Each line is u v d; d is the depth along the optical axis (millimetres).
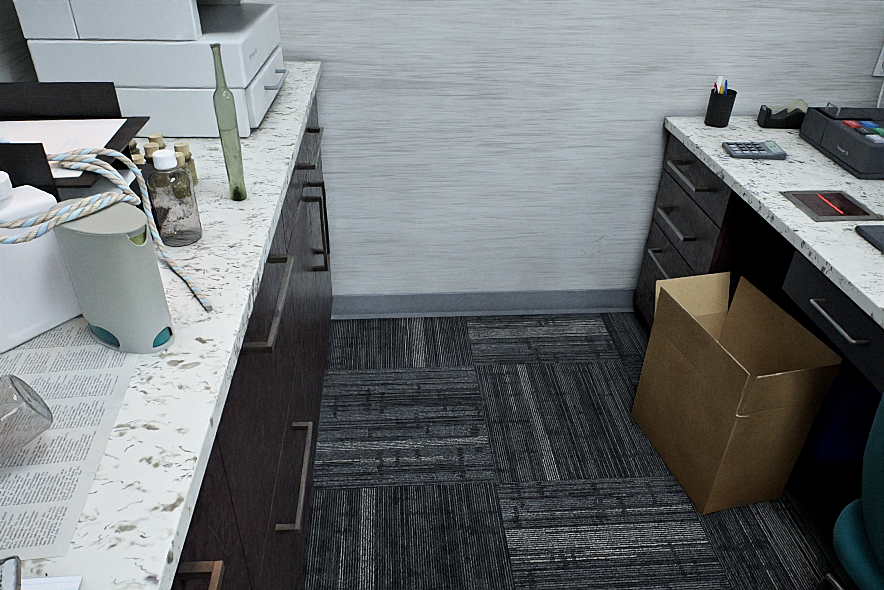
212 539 744
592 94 2030
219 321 817
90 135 914
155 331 749
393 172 2125
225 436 812
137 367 740
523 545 1619
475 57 1946
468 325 2391
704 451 1656
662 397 1821
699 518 1695
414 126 2047
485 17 1888
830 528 1676
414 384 2114
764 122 1986
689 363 1675
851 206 1527
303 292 1560
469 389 2098
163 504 583
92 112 977
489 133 2076
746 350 1811
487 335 2342
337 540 1622
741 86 2049
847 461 1854
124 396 700
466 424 1967
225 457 809
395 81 1968
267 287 1109
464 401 2051
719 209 1788
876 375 1198
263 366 1059
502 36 1919
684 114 2086
